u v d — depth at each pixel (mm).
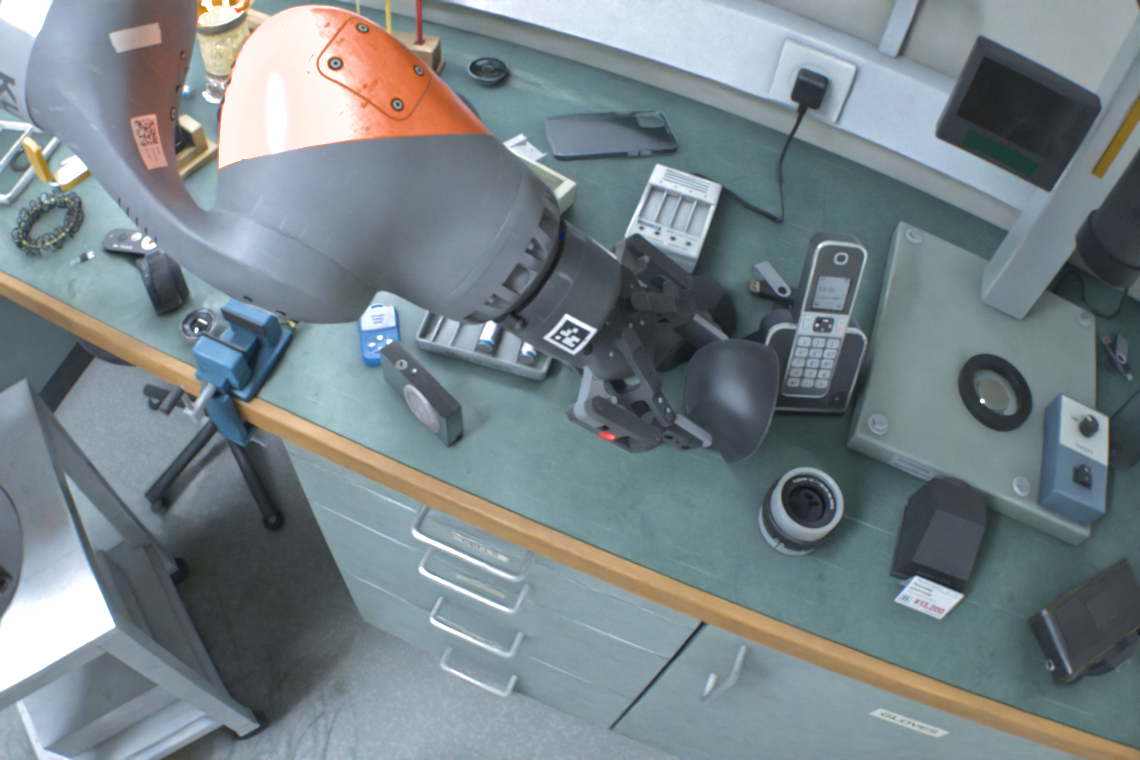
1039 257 750
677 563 692
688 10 859
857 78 835
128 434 1657
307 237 389
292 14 378
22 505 840
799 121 888
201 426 1682
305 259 391
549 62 1029
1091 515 683
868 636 666
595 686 1111
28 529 826
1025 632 671
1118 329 878
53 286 797
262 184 381
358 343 783
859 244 667
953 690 641
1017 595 690
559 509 711
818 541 666
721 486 732
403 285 445
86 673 1091
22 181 862
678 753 1277
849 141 960
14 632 762
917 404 759
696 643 816
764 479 738
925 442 737
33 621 772
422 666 1466
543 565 806
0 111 953
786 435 763
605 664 1002
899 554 695
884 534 717
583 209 892
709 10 847
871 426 740
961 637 667
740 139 976
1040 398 776
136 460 1628
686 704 1015
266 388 751
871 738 864
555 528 701
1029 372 792
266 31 379
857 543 711
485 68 995
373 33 391
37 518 834
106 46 356
